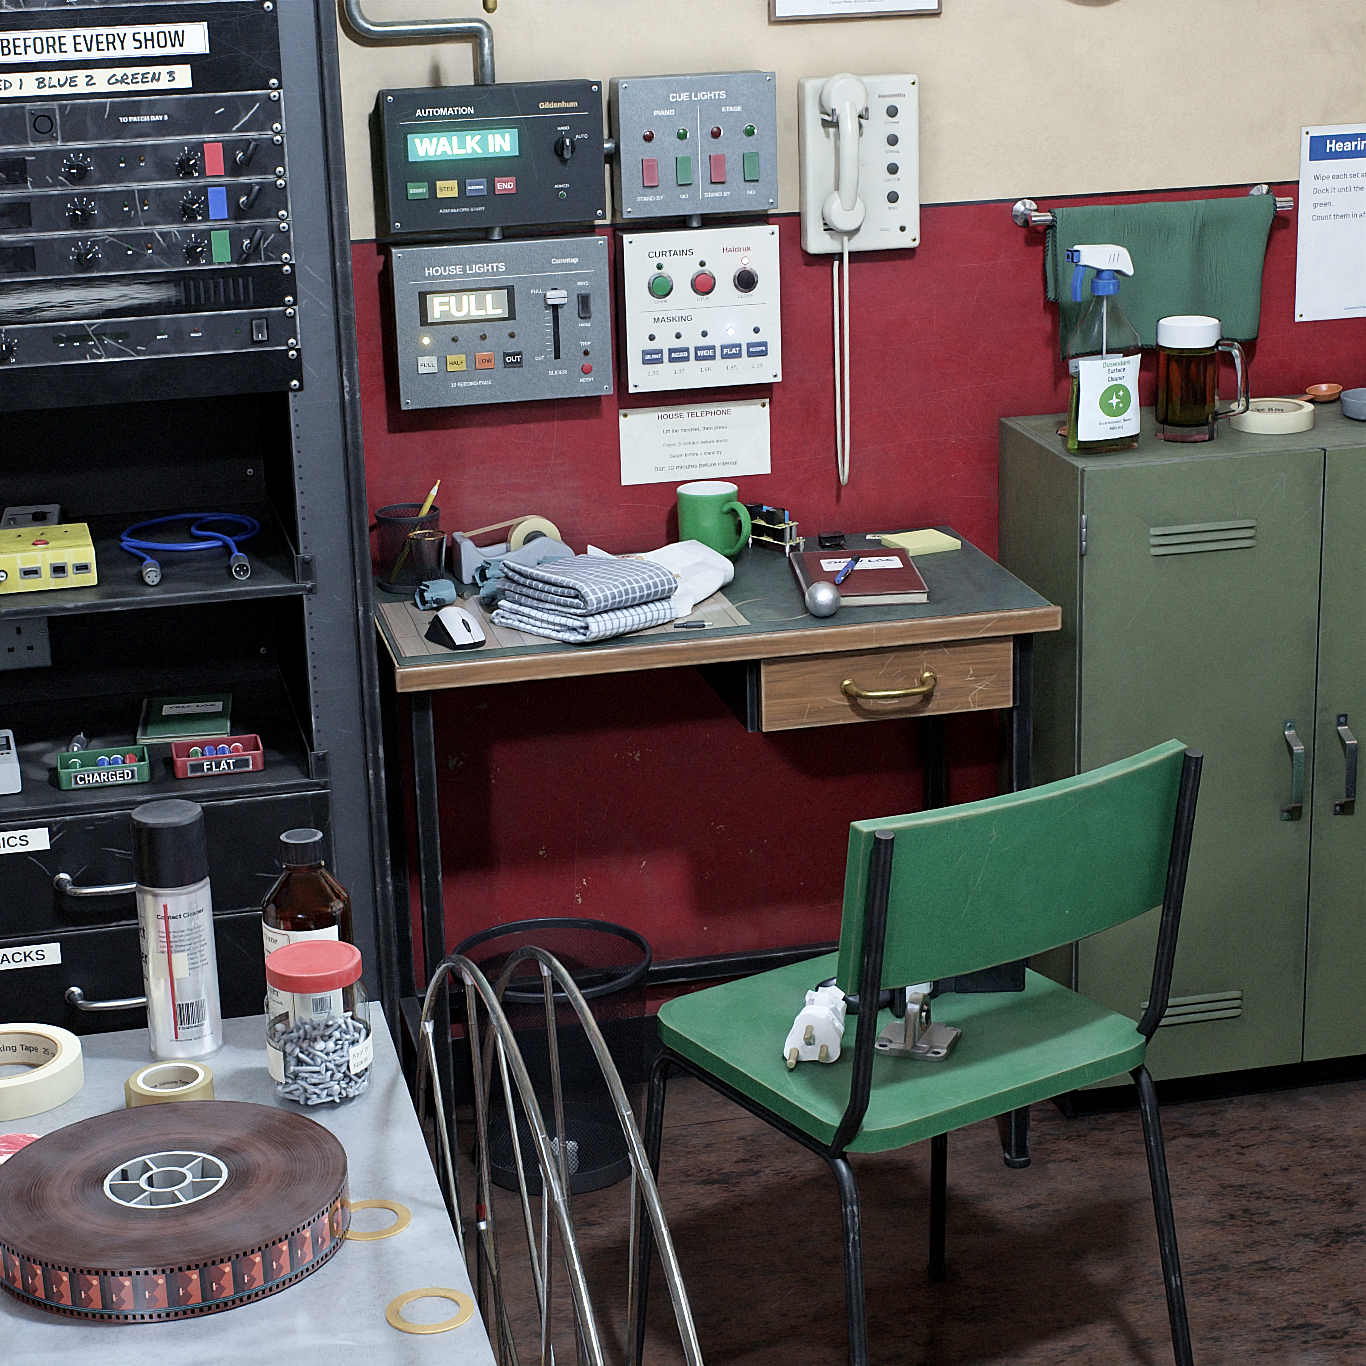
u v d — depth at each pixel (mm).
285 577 3112
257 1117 1829
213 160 2936
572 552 3670
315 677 3119
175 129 2920
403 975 3830
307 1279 1700
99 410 3375
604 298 3598
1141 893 2895
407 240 3594
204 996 1990
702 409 3738
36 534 3143
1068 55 3714
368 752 3141
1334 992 3828
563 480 3726
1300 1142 3759
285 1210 1707
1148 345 3775
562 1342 3332
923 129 3699
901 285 3752
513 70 3563
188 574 3136
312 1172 1753
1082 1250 3502
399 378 3570
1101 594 3589
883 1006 3051
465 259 3546
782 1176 3712
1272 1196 3619
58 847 3106
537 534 3655
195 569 3156
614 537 3764
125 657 3466
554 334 3596
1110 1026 2995
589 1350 1407
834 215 3618
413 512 3694
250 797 3369
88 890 3082
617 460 3735
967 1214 3598
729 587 3589
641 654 3358
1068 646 3648
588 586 3342
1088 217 3701
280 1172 1754
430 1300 1672
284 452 3619
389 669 3705
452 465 3688
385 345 3625
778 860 3947
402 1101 1928
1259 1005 3808
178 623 3468
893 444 3812
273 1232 1681
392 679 3710
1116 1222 3567
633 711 3838
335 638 3112
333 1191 1728
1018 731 3539
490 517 3719
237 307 2984
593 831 3875
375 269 3595
